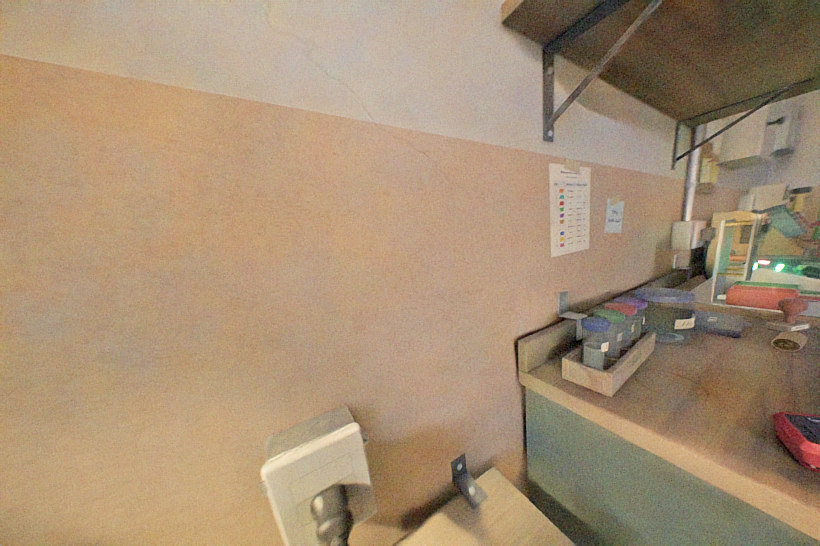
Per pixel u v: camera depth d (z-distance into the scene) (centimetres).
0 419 12.7
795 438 18.2
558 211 36.5
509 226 31.4
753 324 41.2
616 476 26.6
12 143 11.8
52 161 12.5
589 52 31.7
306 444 18.3
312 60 17.8
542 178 33.7
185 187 15.2
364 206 21.2
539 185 33.5
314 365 20.8
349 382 22.6
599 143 40.4
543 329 35.7
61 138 12.5
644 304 33.2
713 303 48.1
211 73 15.1
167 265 15.2
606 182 43.4
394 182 22.4
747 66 37.7
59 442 13.8
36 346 13.0
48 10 11.8
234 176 16.3
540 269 36.3
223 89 15.5
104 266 13.9
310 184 18.8
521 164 31.1
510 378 35.9
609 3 24.6
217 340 17.0
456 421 31.0
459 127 25.3
